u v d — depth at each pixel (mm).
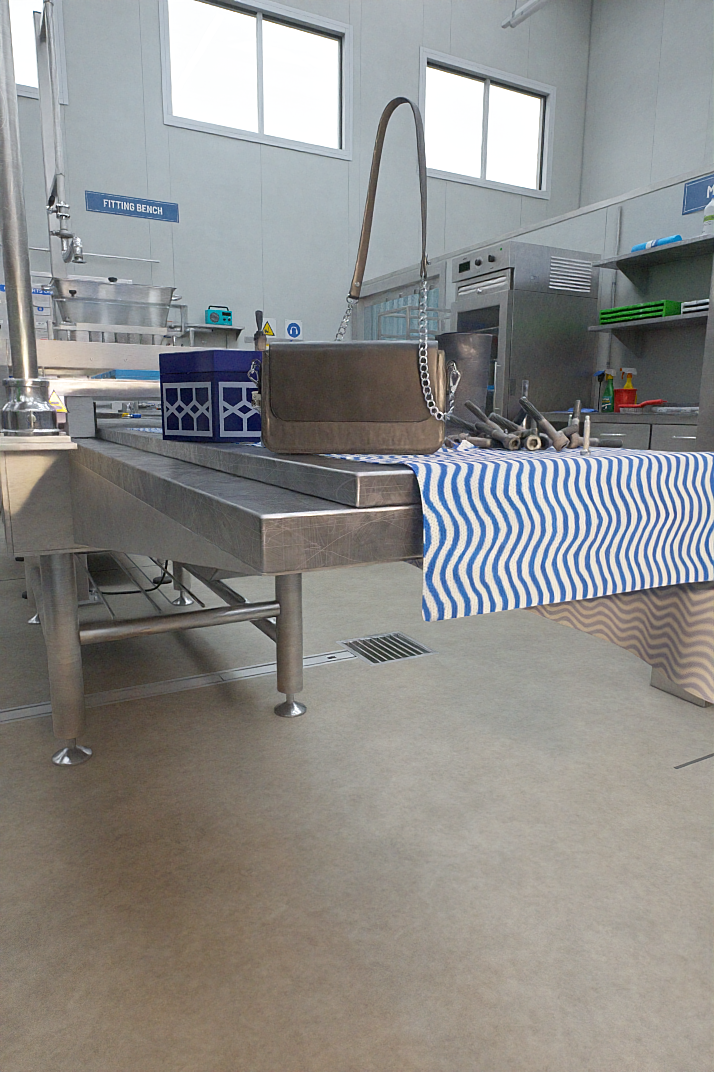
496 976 1101
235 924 1209
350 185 7244
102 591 3333
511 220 8278
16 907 1247
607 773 1721
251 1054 965
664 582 620
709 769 1743
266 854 1400
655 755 1813
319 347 623
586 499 557
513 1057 963
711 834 1475
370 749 1836
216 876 1333
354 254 7396
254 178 6764
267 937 1179
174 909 1244
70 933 1186
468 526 501
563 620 989
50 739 1882
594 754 1816
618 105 8086
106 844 1429
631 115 7940
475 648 2624
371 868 1359
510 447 712
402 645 2703
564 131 8426
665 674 819
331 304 7368
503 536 518
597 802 1593
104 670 2381
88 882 1314
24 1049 971
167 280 6541
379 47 7140
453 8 7459
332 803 1583
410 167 7535
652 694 2205
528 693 2207
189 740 1880
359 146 7219
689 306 3646
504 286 4115
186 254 6583
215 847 1421
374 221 7441
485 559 513
